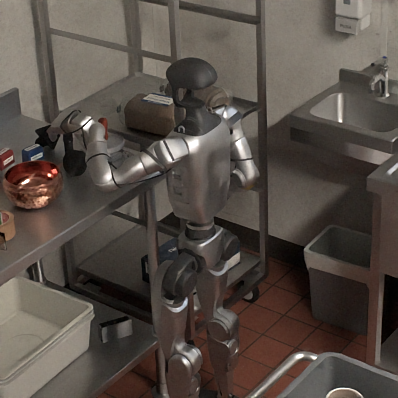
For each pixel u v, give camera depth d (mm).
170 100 3672
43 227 3075
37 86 3852
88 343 3607
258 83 3818
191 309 3801
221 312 3509
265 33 4112
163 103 3653
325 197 4241
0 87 3706
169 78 3020
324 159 3842
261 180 3990
